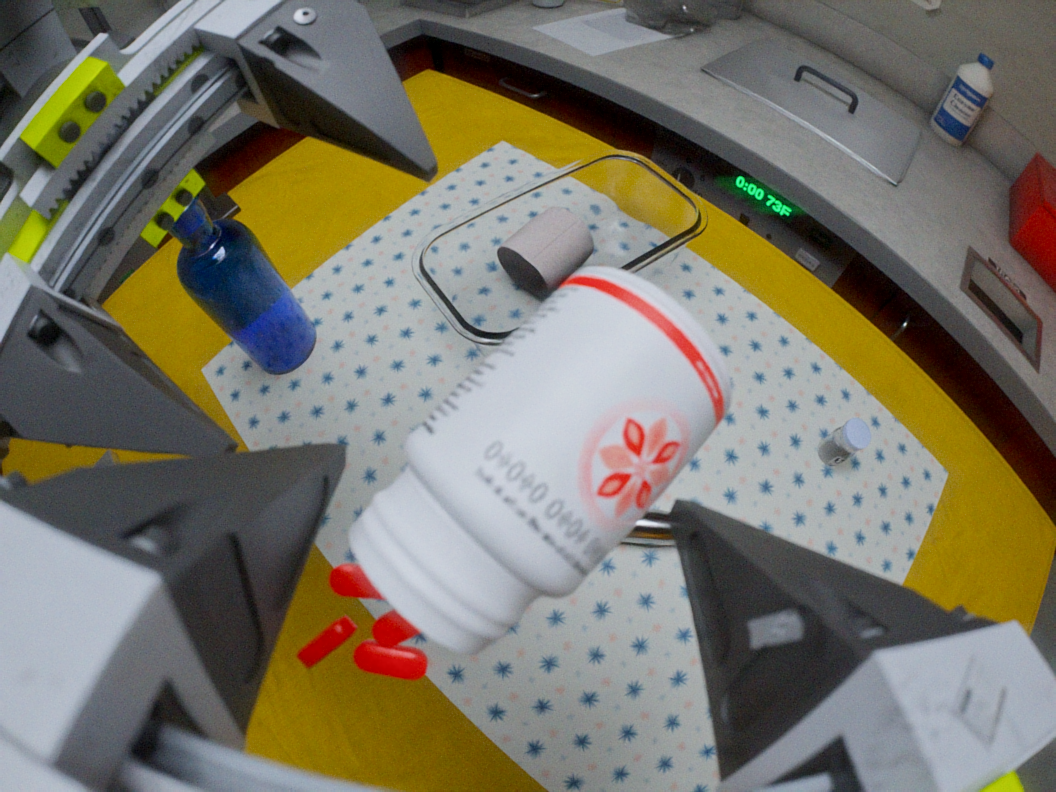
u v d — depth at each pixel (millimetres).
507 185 525
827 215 481
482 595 80
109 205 92
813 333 416
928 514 326
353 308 466
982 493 323
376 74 99
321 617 345
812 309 428
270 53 89
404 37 770
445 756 294
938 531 318
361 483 390
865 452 360
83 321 87
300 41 92
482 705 310
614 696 305
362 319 460
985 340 373
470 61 825
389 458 397
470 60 823
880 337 408
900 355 397
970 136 531
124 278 721
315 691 319
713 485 365
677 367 82
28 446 440
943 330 457
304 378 437
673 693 300
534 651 325
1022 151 443
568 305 91
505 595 82
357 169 567
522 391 83
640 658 315
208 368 454
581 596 339
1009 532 299
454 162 553
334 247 508
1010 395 370
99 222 91
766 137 521
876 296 529
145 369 93
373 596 113
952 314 401
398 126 102
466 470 79
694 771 270
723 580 75
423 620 78
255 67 94
